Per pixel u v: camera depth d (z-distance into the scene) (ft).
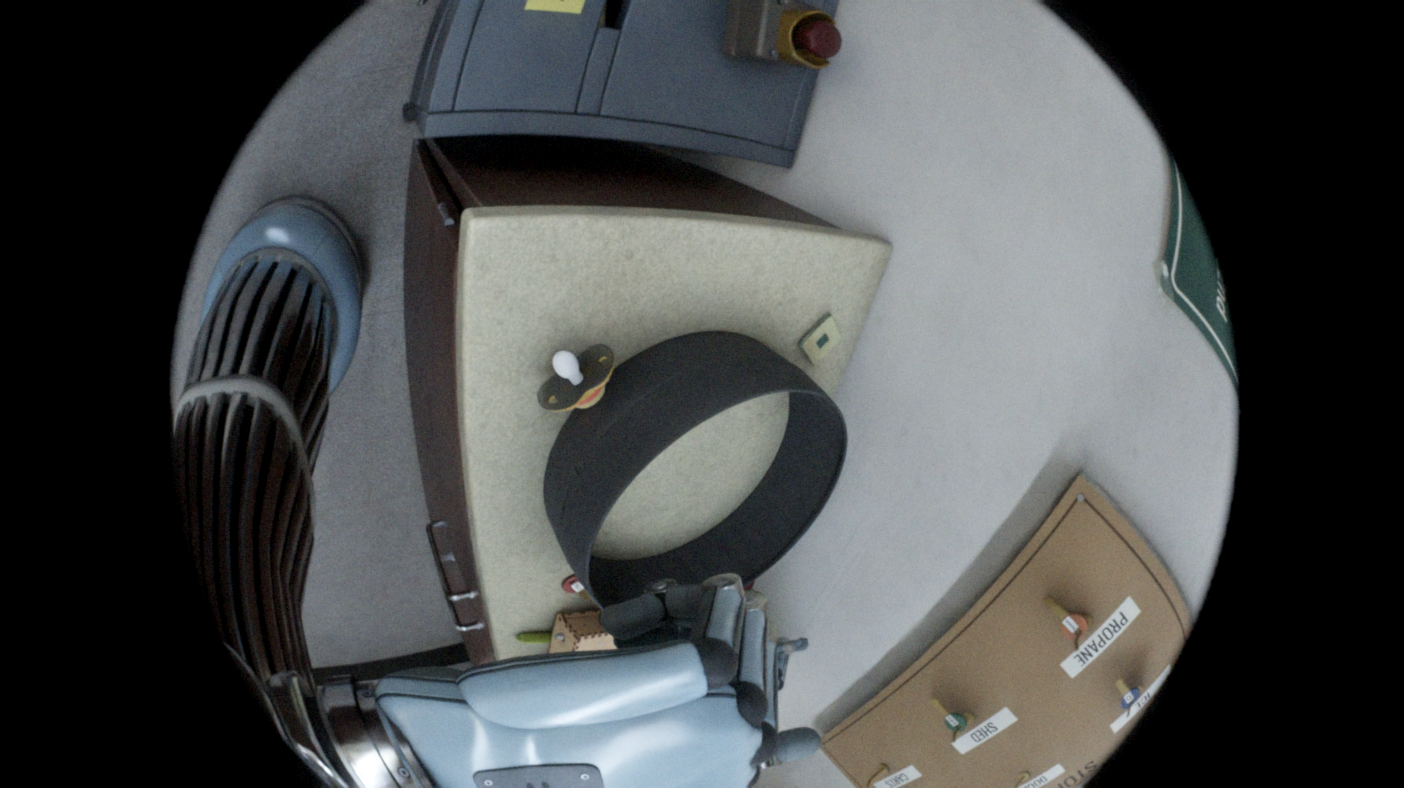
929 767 1.450
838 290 1.411
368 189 2.646
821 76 1.501
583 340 1.039
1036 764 1.014
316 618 4.377
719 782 0.438
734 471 1.678
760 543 1.748
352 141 2.316
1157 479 0.836
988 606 1.277
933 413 1.459
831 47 1.071
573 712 0.389
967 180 1.192
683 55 1.202
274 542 1.088
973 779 1.254
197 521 0.721
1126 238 0.818
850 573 1.835
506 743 0.361
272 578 0.990
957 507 1.424
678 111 1.329
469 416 0.982
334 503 3.879
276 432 1.271
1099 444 1.005
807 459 1.655
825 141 1.577
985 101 1.045
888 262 1.495
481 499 1.130
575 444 1.086
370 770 0.254
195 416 0.894
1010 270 1.158
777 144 1.593
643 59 1.154
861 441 1.715
